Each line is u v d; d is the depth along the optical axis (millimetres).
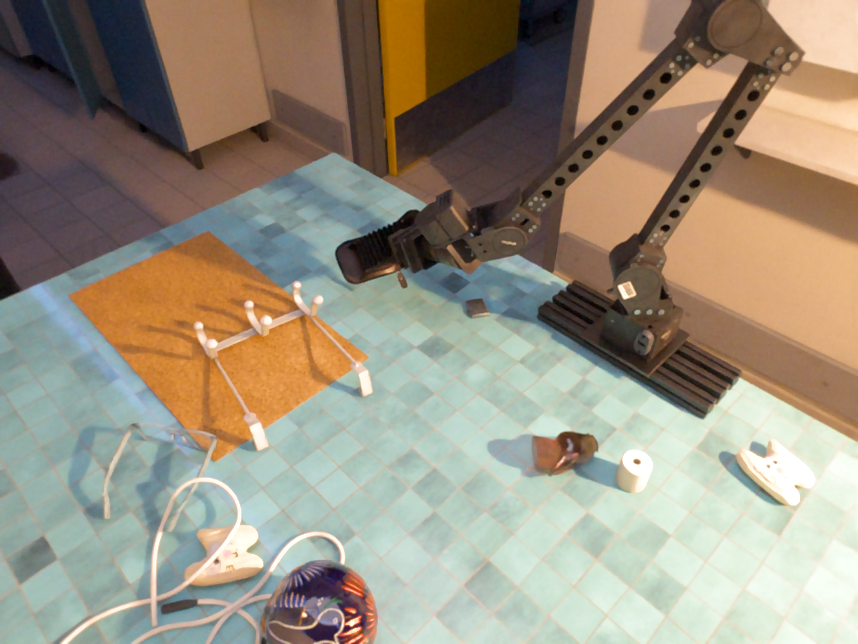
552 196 950
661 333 1070
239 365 1157
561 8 4598
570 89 2000
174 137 3132
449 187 3091
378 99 2900
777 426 1047
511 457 1009
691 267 2020
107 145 3434
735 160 1754
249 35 3073
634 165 1982
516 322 1233
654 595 850
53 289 1323
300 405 1091
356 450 1023
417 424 1059
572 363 1153
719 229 1888
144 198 3052
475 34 3192
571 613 835
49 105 3792
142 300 1290
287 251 1407
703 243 1948
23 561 898
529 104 3732
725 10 745
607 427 1049
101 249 2763
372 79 2810
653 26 1730
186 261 1381
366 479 984
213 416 1073
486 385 1118
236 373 1143
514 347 1185
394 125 2982
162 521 928
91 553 904
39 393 1120
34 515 949
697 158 904
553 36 4500
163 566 889
